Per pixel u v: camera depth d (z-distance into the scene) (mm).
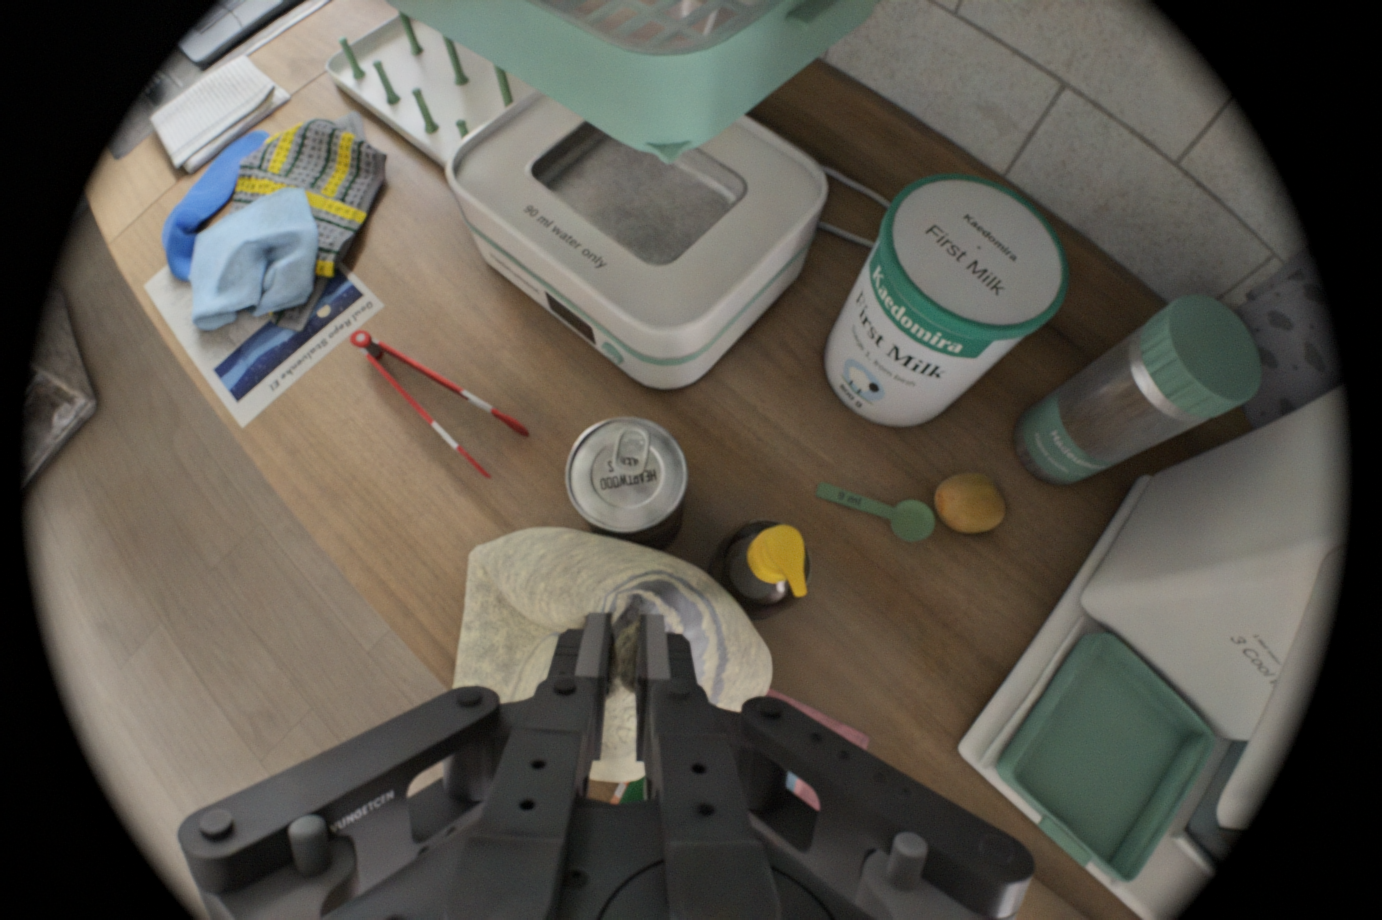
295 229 492
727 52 225
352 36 636
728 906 62
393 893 66
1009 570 459
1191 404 321
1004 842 80
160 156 577
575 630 154
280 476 464
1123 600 374
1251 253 356
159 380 1466
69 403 1333
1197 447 497
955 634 443
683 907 61
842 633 441
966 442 492
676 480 357
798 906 71
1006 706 404
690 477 475
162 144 583
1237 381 309
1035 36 366
